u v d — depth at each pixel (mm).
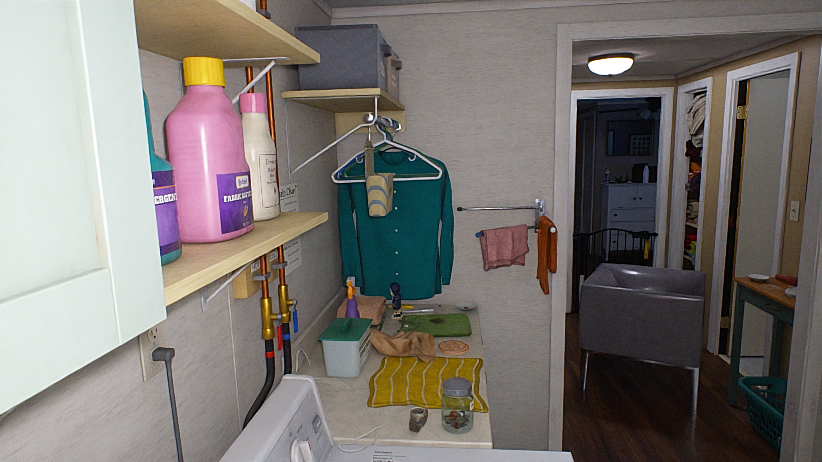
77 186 309
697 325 2865
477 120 2130
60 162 296
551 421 2301
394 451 1140
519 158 2139
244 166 796
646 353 3025
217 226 724
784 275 2940
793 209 2836
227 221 737
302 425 1042
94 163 316
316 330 1807
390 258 2135
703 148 3882
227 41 813
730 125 3514
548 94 2086
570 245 4686
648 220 6797
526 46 2064
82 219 312
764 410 2620
